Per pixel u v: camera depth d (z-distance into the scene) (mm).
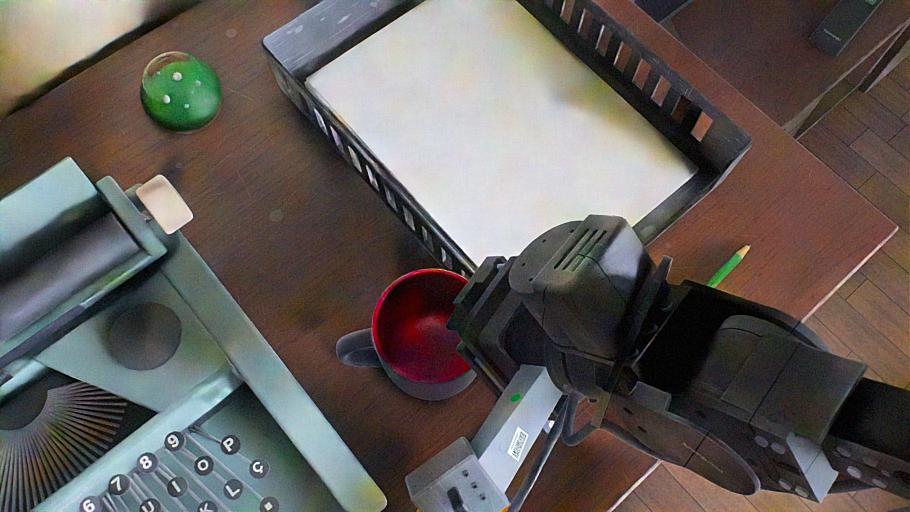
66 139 713
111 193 544
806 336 378
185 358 533
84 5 715
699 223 689
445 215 673
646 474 601
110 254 532
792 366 356
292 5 780
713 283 659
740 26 1158
